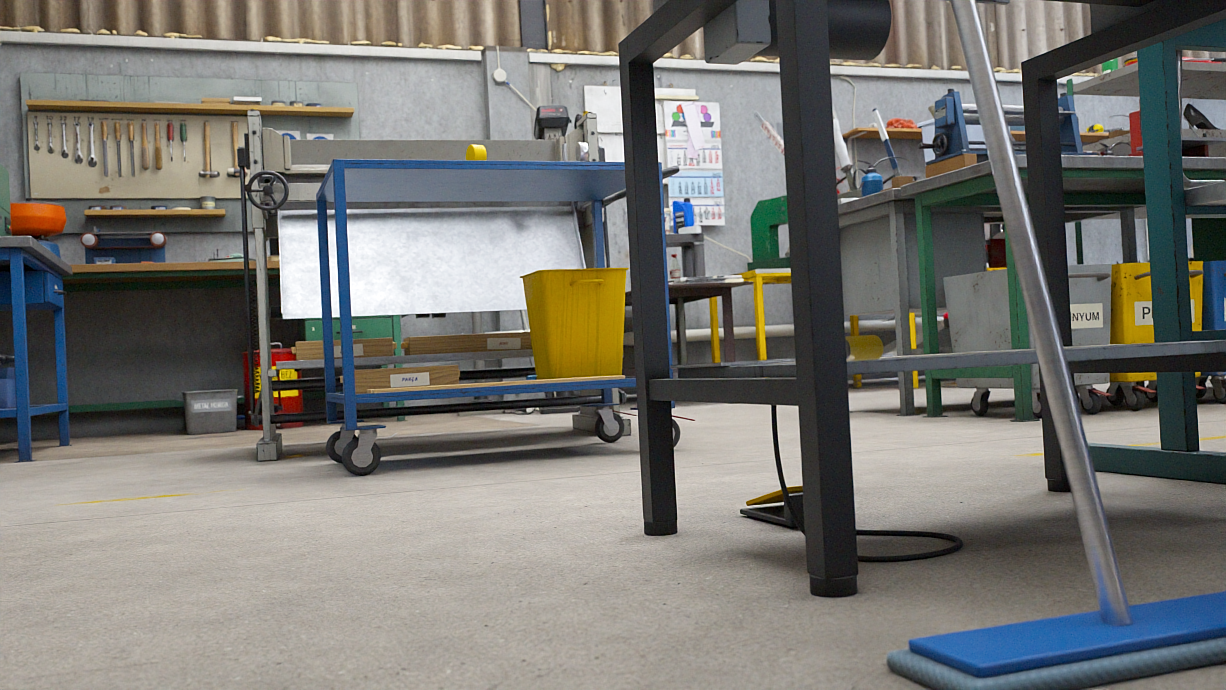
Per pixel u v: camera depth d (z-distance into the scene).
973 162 3.837
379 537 1.774
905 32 8.027
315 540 1.778
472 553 1.573
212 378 6.365
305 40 6.635
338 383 3.715
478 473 2.777
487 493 2.321
